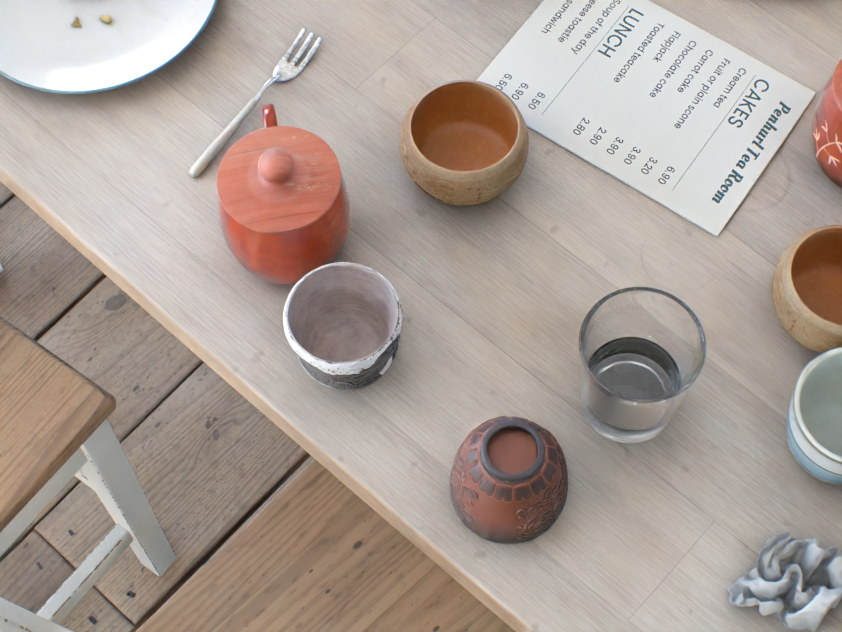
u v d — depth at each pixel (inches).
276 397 40.45
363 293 40.10
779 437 39.67
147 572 68.87
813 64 44.80
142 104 44.59
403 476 39.43
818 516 38.70
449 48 45.23
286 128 40.08
